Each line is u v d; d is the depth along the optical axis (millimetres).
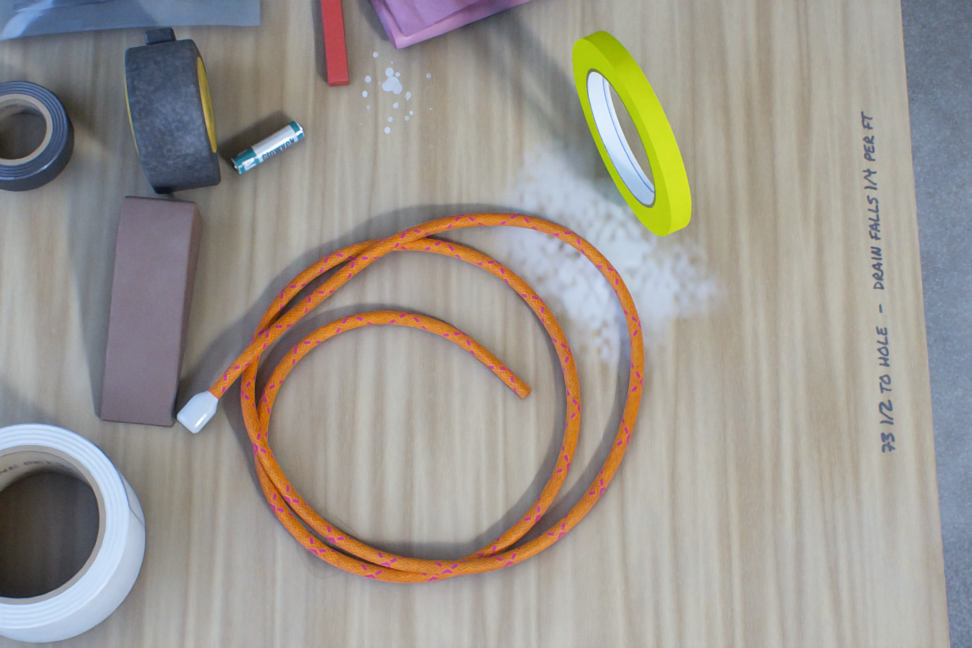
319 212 1057
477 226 1055
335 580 993
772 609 990
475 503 1006
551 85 1082
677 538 1001
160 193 1052
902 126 1076
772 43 1091
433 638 984
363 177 1063
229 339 1033
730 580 995
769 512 1006
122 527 950
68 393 1023
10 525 1000
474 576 994
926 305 1866
